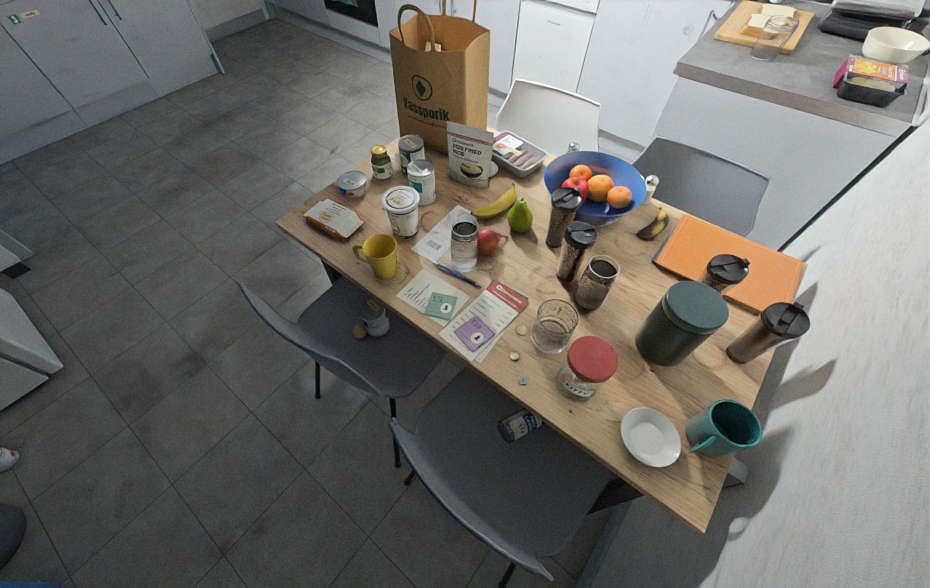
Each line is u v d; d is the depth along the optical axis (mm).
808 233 1289
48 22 2288
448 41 1155
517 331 885
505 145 1219
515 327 891
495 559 1251
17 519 1313
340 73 3086
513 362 844
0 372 1461
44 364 1560
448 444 1017
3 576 1256
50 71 2392
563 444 1016
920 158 903
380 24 2882
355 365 1151
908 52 1113
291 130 2647
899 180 930
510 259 1009
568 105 1388
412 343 1194
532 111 1471
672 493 694
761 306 893
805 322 710
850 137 1112
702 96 1266
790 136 1192
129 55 2626
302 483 1389
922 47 1144
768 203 1349
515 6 2175
